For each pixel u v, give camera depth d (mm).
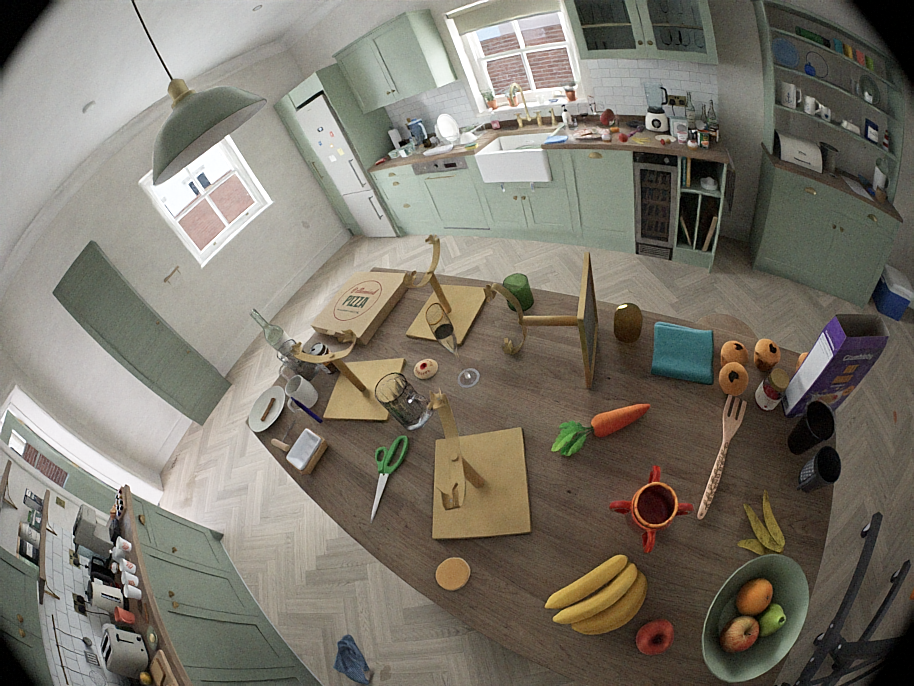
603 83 1680
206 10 818
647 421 641
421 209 3089
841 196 788
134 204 1904
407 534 671
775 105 855
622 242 2209
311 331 3044
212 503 2092
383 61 2049
